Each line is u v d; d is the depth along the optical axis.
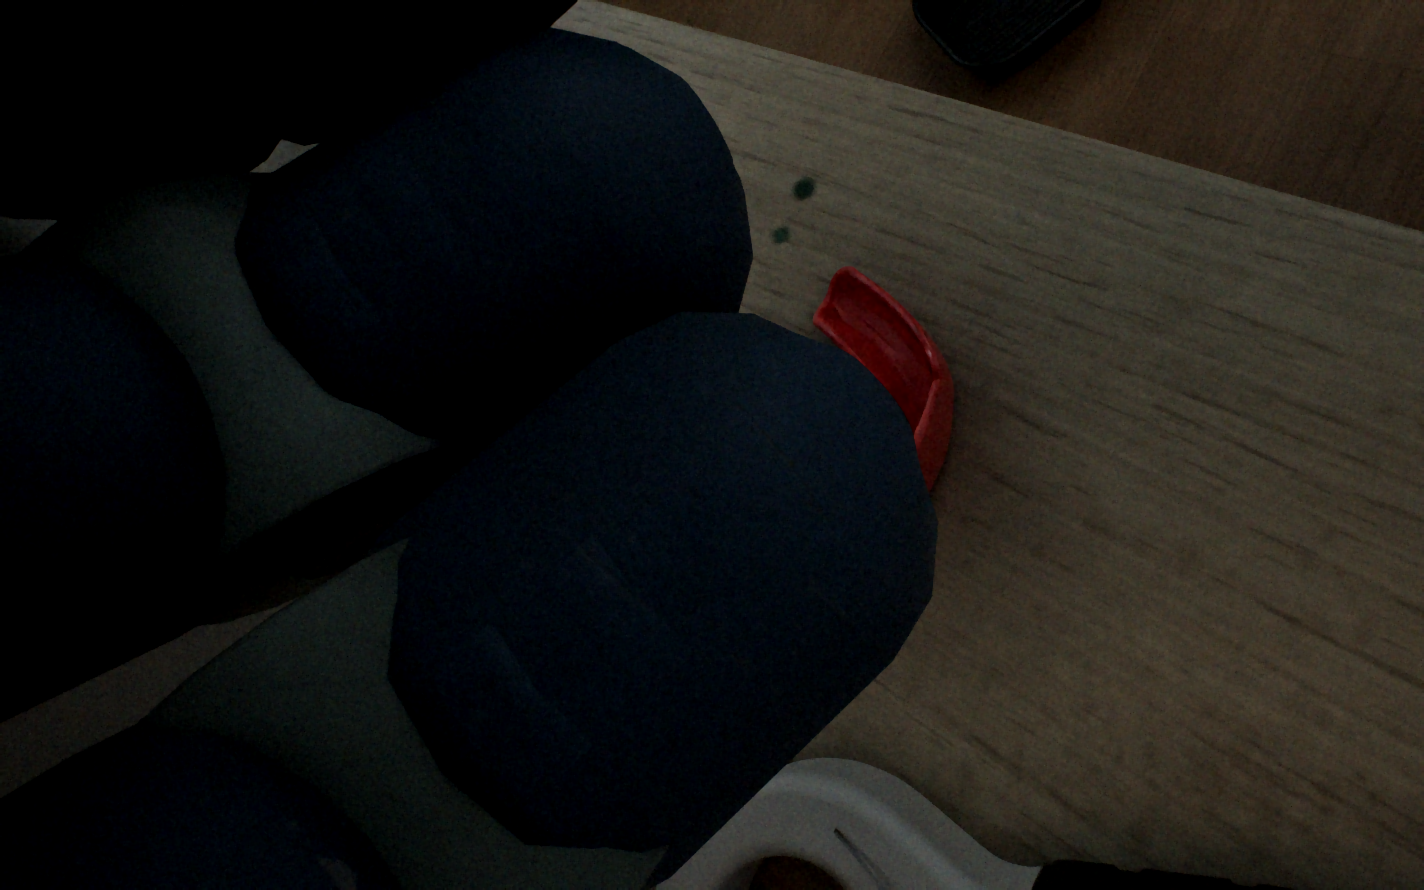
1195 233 0.160
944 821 0.143
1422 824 0.125
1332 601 0.137
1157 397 0.155
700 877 0.142
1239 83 1.031
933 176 0.186
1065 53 1.134
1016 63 1.122
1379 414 0.141
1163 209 0.164
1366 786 0.129
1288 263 0.152
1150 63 1.083
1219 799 0.136
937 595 0.162
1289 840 0.131
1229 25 1.054
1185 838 0.136
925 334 0.160
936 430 0.154
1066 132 0.177
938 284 0.179
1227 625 0.141
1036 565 0.156
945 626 0.160
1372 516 0.137
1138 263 0.163
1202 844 0.135
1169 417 0.154
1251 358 0.151
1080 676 0.148
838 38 1.291
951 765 0.153
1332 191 0.957
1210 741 0.138
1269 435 0.146
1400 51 0.967
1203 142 1.029
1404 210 0.923
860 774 0.146
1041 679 0.151
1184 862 0.135
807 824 0.137
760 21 1.362
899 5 1.262
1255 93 1.020
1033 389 0.165
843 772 0.145
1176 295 0.159
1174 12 1.088
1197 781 0.137
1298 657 0.136
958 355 0.173
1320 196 0.960
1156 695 0.143
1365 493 0.139
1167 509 0.150
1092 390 0.160
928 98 0.191
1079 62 1.122
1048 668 0.151
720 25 1.394
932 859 0.129
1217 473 0.148
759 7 1.371
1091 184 0.171
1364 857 0.127
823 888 0.156
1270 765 0.134
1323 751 0.132
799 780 0.140
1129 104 1.079
